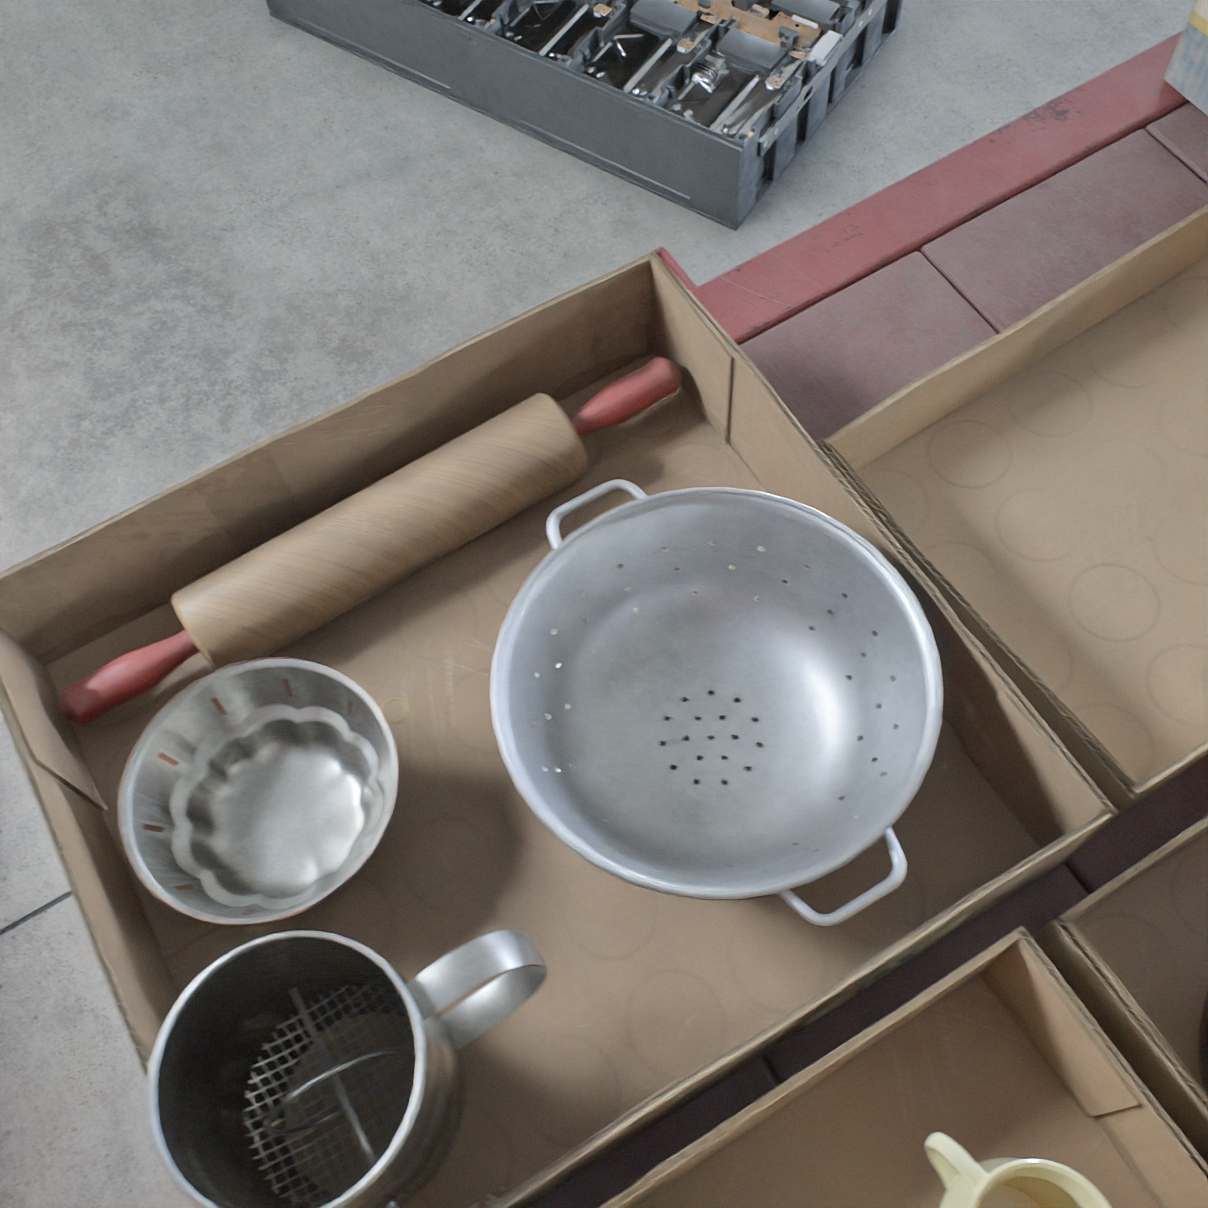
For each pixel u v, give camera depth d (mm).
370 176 2027
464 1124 647
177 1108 543
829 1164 628
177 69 2162
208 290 1945
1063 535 771
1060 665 734
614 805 684
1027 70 2030
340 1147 646
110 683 725
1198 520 770
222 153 2070
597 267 1915
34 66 2187
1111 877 684
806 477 727
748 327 861
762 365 848
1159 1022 646
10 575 699
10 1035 1471
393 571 752
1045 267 866
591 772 692
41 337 1925
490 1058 660
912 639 642
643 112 1838
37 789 652
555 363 806
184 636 739
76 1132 1419
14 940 1520
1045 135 918
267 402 1845
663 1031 660
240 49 2174
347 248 1964
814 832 657
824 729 699
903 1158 626
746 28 1919
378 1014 674
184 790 705
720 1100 647
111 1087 1438
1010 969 615
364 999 661
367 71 2131
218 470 721
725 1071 598
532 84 1936
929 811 702
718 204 1901
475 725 742
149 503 712
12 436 1847
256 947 547
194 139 2088
